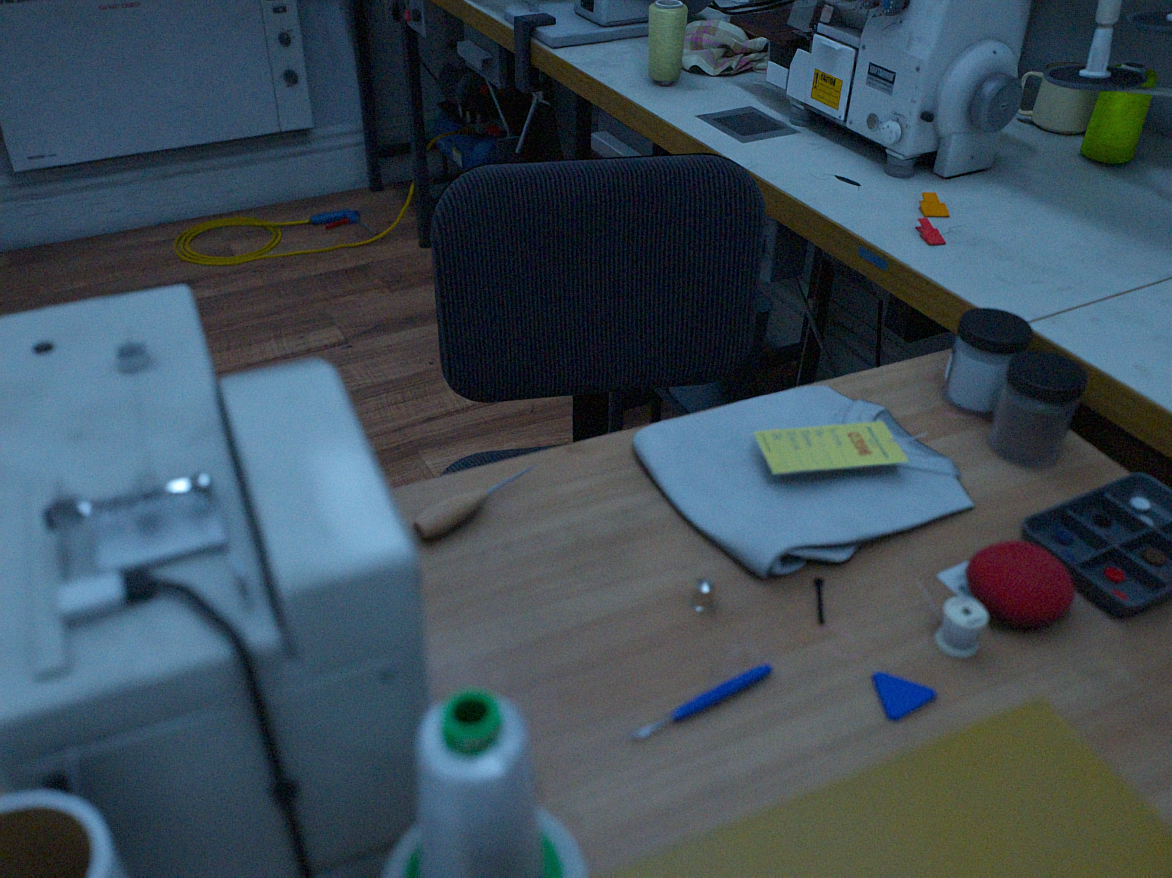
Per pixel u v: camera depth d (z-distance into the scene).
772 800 0.644
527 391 1.278
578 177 1.148
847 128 1.404
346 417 0.536
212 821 0.496
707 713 0.697
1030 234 1.180
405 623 0.479
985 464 0.927
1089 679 0.727
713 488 0.872
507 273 1.184
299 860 0.531
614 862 0.608
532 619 0.765
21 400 0.590
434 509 0.826
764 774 0.659
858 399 1.008
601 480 0.899
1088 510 0.867
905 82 1.255
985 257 1.131
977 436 0.962
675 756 0.669
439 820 0.425
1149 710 0.706
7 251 2.792
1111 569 0.809
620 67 1.667
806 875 0.395
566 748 0.673
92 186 2.812
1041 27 1.602
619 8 1.766
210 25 2.654
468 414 2.208
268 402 0.546
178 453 0.552
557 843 0.511
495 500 0.875
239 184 2.993
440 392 2.275
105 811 0.464
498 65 1.949
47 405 0.586
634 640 0.749
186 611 0.462
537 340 1.243
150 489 0.489
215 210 3.001
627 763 0.664
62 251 2.797
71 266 2.727
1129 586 0.799
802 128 1.451
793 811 0.417
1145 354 0.970
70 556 0.488
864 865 0.399
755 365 1.652
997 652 0.746
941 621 0.770
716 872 0.395
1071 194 1.277
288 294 2.624
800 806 0.419
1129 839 0.410
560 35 1.738
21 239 2.794
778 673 0.727
